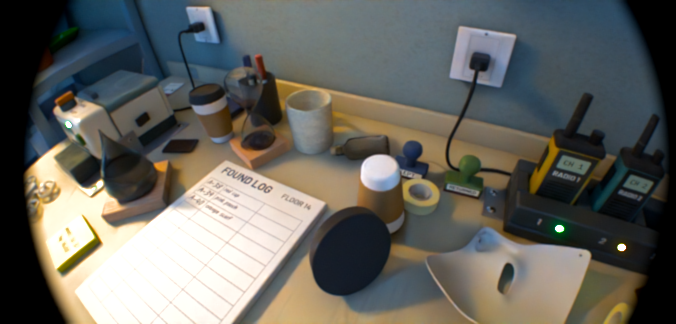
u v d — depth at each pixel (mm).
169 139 562
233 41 643
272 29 575
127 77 534
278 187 430
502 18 383
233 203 408
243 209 399
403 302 308
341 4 479
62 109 438
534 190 346
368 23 480
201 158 511
